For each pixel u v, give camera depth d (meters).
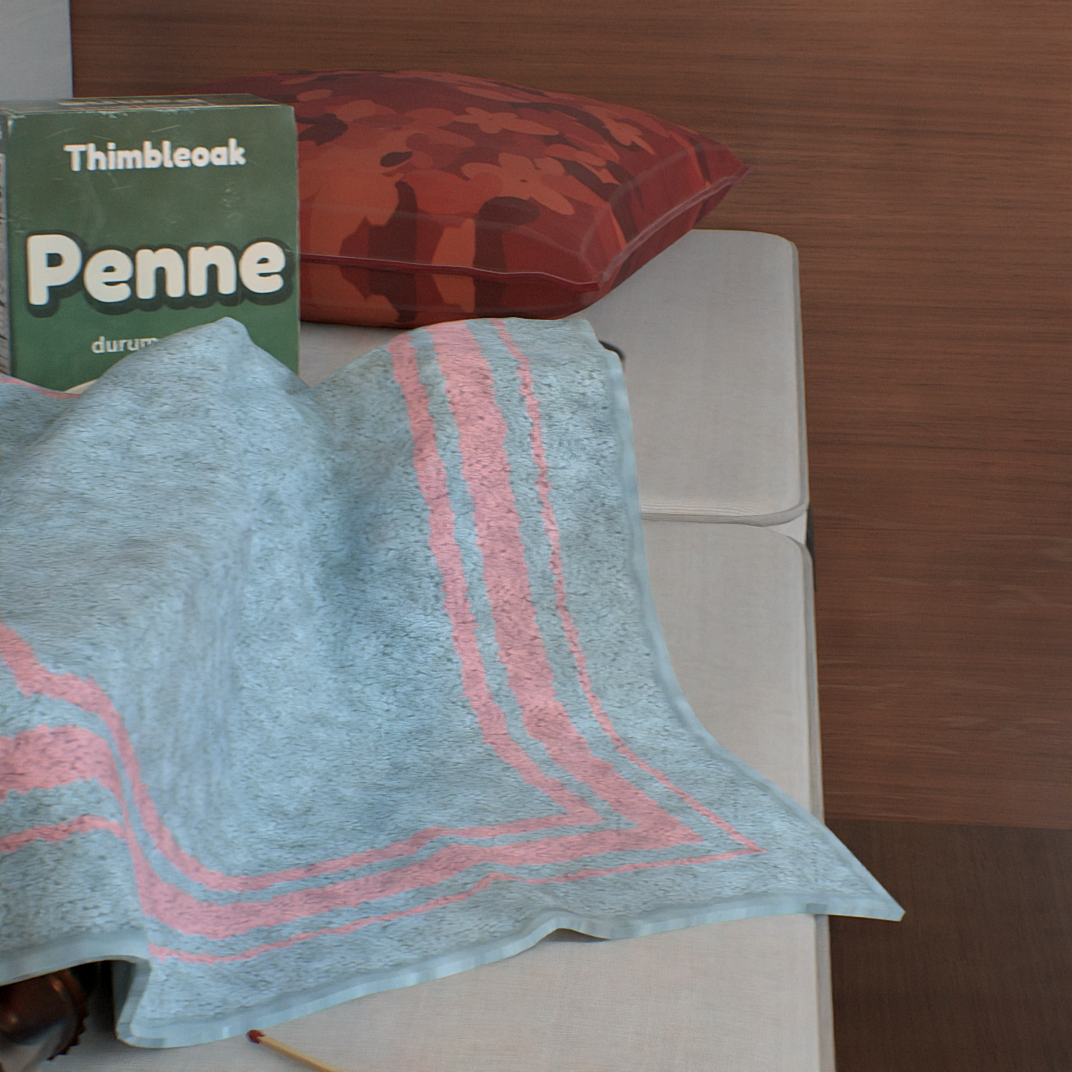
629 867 0.823
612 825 0.855
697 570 1.123
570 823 0.853
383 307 1.466
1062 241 1.847
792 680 1.009
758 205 1.857
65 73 1.822
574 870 0.819
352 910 0.788
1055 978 1.749
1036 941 1.800
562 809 0.864
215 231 1.053
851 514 1.920
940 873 1.902
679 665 1.009
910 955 1.778
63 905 0.672
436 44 1.841
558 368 0.941
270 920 0.780
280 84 1.610
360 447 0.961
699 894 0.810
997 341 1.872
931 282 1.863
